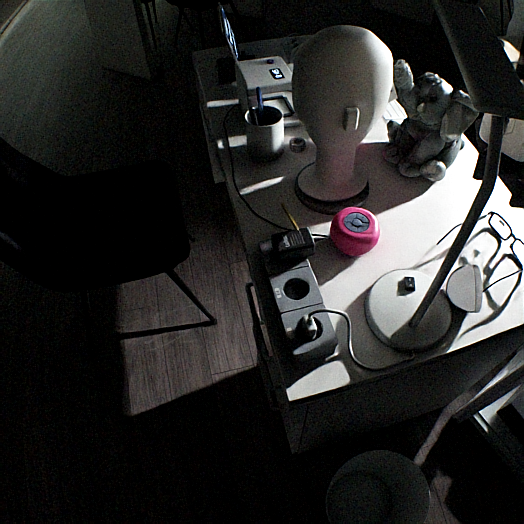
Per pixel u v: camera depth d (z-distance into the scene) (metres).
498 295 0.649
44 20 3.692
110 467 1.189
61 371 1.384
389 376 0.618
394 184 0.804
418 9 2.911
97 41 2.485
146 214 1.176
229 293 1.548
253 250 0.724
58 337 1.464
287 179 0.820
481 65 0.324
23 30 3.609
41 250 1.056
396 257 0.703
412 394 0.866
